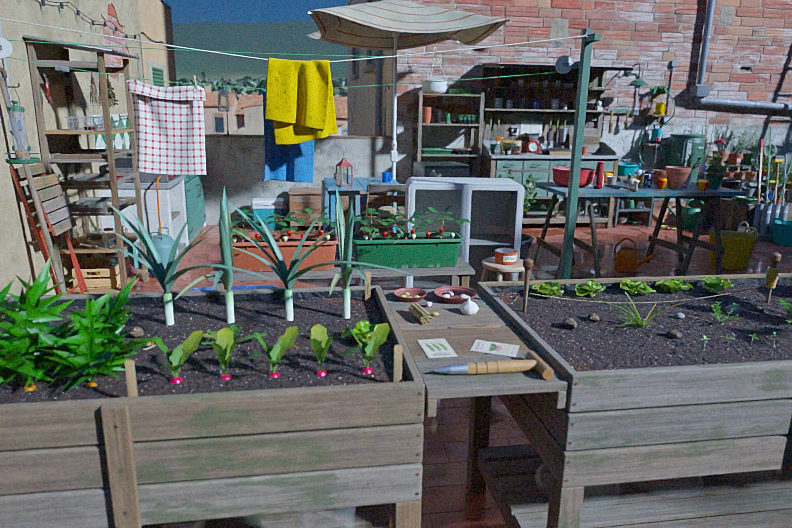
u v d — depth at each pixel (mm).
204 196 6910
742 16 7382
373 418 1277
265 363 1444
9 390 1290
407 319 1721
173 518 1262
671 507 1831
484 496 2164
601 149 7376
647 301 1971
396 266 3100
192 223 5989
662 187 4954
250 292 1907
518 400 1670
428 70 6949
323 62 3203
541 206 7593
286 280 1709
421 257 3104
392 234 3124
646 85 7143
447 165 6078
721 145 7516
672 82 7453
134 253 4785
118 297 1341
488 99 7102
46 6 3988
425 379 1340
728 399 1412
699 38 7368
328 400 1249
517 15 6947
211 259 5440
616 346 1588
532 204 7567
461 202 4154
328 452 1280
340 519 1753
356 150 7050
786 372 1418
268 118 3244
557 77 7165
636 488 1920
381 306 1796
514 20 6956
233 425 1230
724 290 2104
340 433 1273
